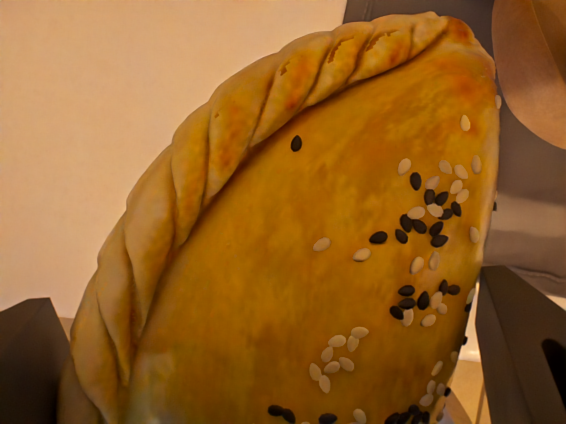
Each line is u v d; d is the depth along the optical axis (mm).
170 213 120
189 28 322
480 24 329
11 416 110
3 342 113
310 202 113
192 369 117
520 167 339
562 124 253
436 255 112
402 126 114
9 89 320
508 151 337
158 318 123
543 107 247
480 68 122
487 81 121
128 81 323
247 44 325
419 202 111
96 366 121
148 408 122
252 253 115
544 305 119
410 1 326
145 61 323
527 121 255
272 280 113
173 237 122
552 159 339
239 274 115
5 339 114
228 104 119
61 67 320
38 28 318
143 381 123
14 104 321
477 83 119
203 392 116
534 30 250
